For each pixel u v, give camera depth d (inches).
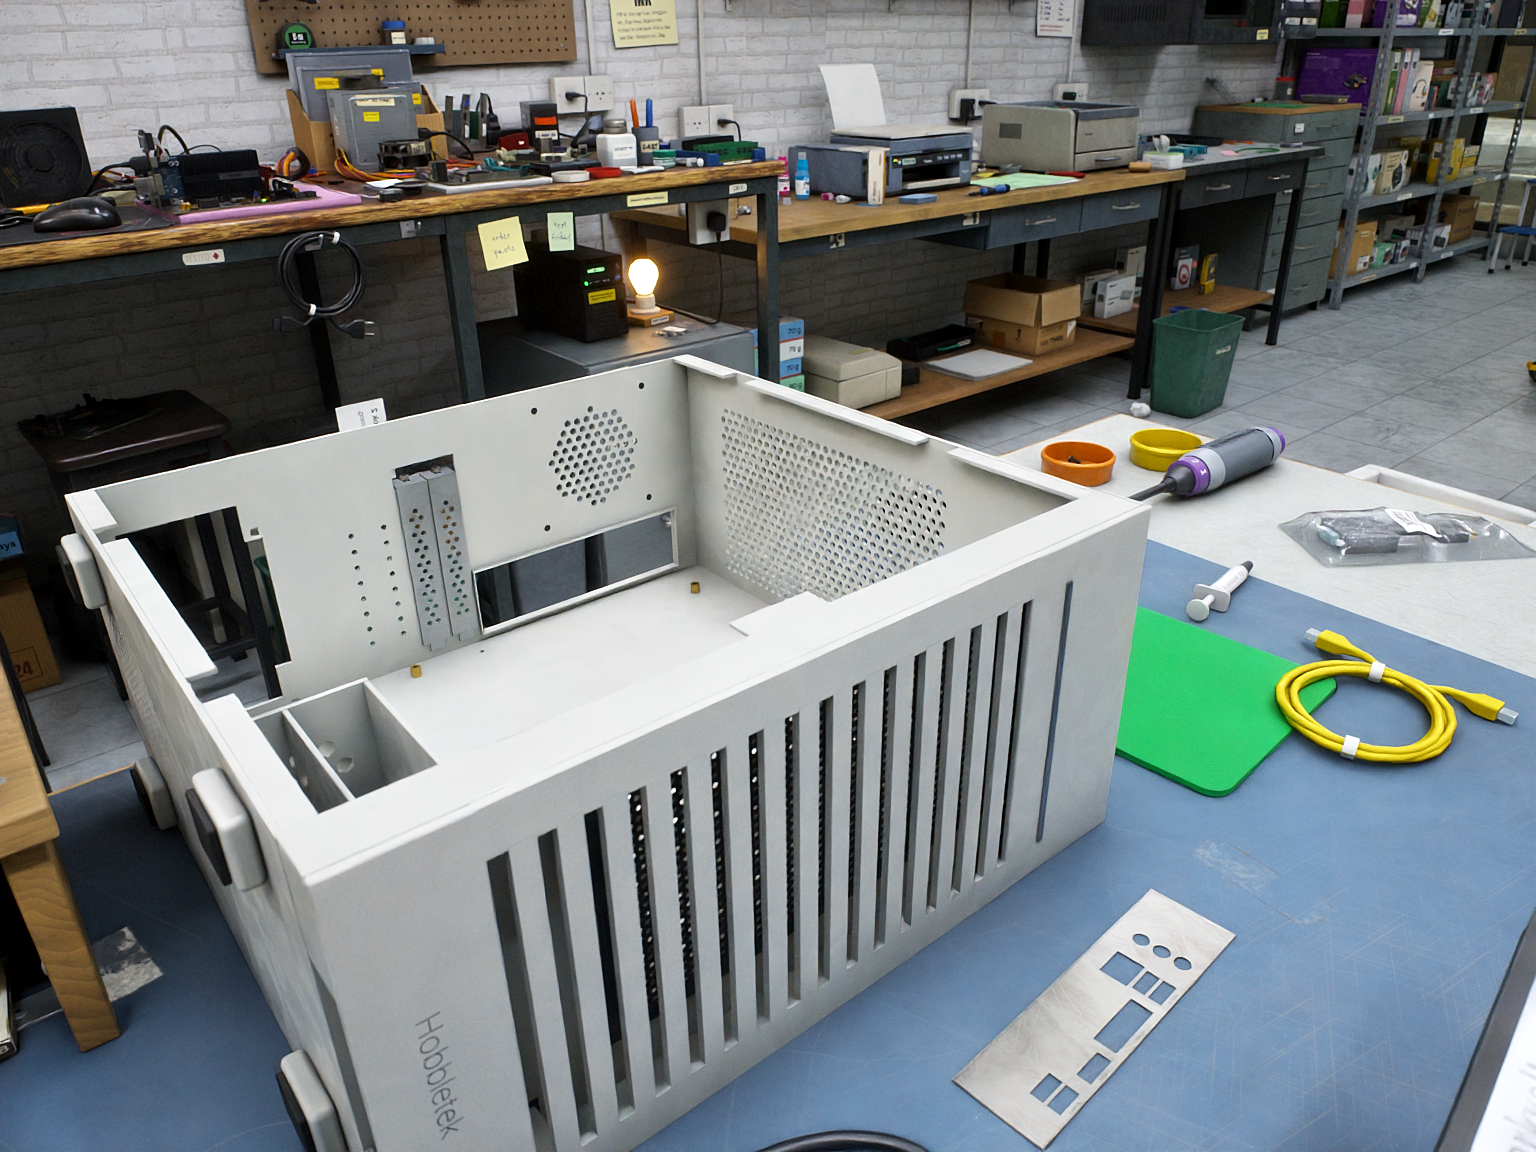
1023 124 134.25
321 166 85.82
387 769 18.76
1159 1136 16.48
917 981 19.33
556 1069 14.76
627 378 29.17
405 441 25.79
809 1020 18.38
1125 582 20.25
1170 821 23.09
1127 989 19.01
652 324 93.06
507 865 13.16
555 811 13.21
